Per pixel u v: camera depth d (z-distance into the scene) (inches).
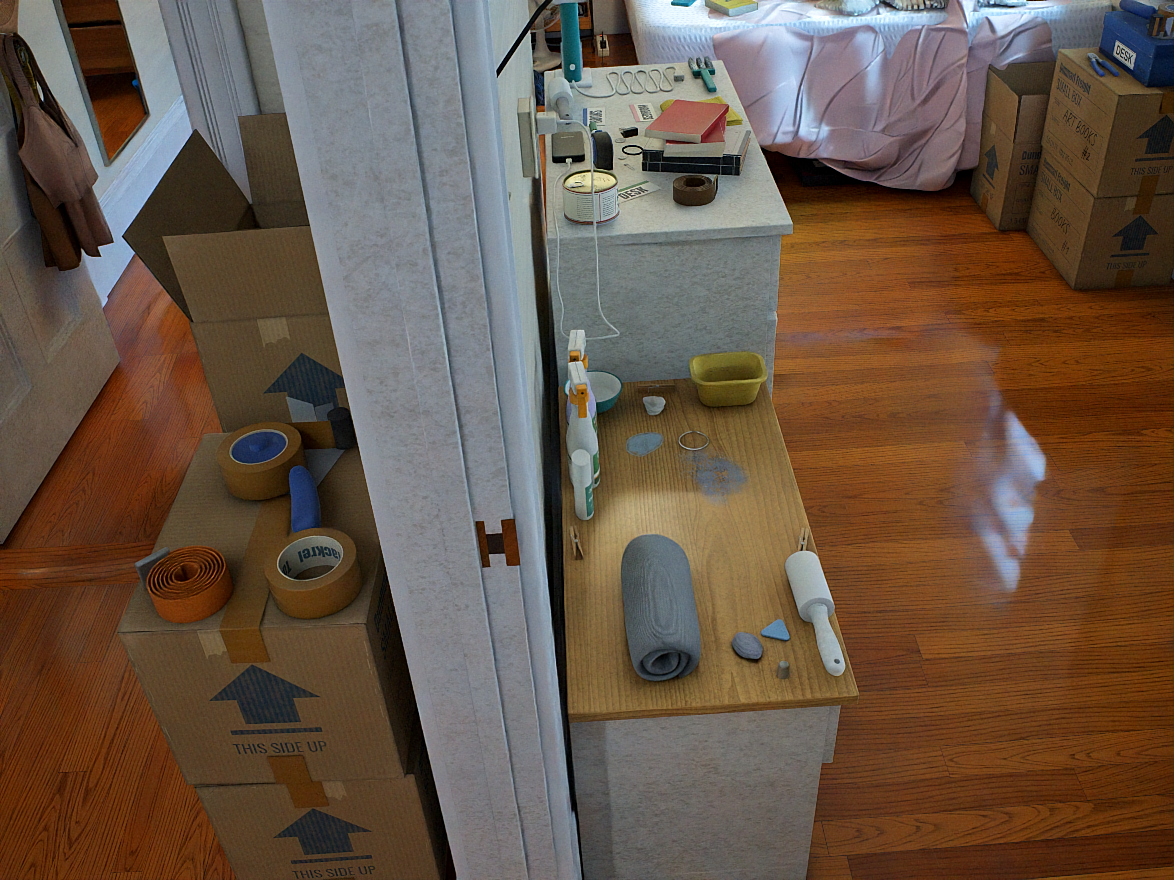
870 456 106.25
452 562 44.39
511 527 43.90
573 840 62.75
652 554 63.38
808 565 63.70
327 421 60.31
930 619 88.87
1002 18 138.67
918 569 93.54
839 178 155.57
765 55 138.97
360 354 38.79
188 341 131.03
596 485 73.43
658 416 79.77
